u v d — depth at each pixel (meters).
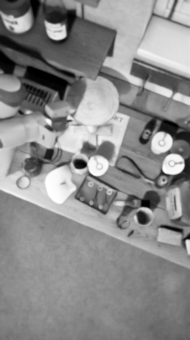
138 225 1.360
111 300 2.108
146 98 1.338
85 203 1.372
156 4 0.985
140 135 1.402
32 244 2.188
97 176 1.408
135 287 2.129
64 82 1.519
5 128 0.822
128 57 1.105
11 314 2.081
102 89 1.118
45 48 0.971
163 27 1.016
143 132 1.363
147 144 1.446
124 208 1.376
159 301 2.110
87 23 0.993
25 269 2.149
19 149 1.435
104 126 1.428
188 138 1.455
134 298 2.113
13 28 0.954
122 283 2.134
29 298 2.106
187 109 1.286
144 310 2.096
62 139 1.444
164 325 2.076
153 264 2.165
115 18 0.940
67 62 0.960
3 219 2.226
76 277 2.140
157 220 1.366
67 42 0.977
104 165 1.294
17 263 2.157
